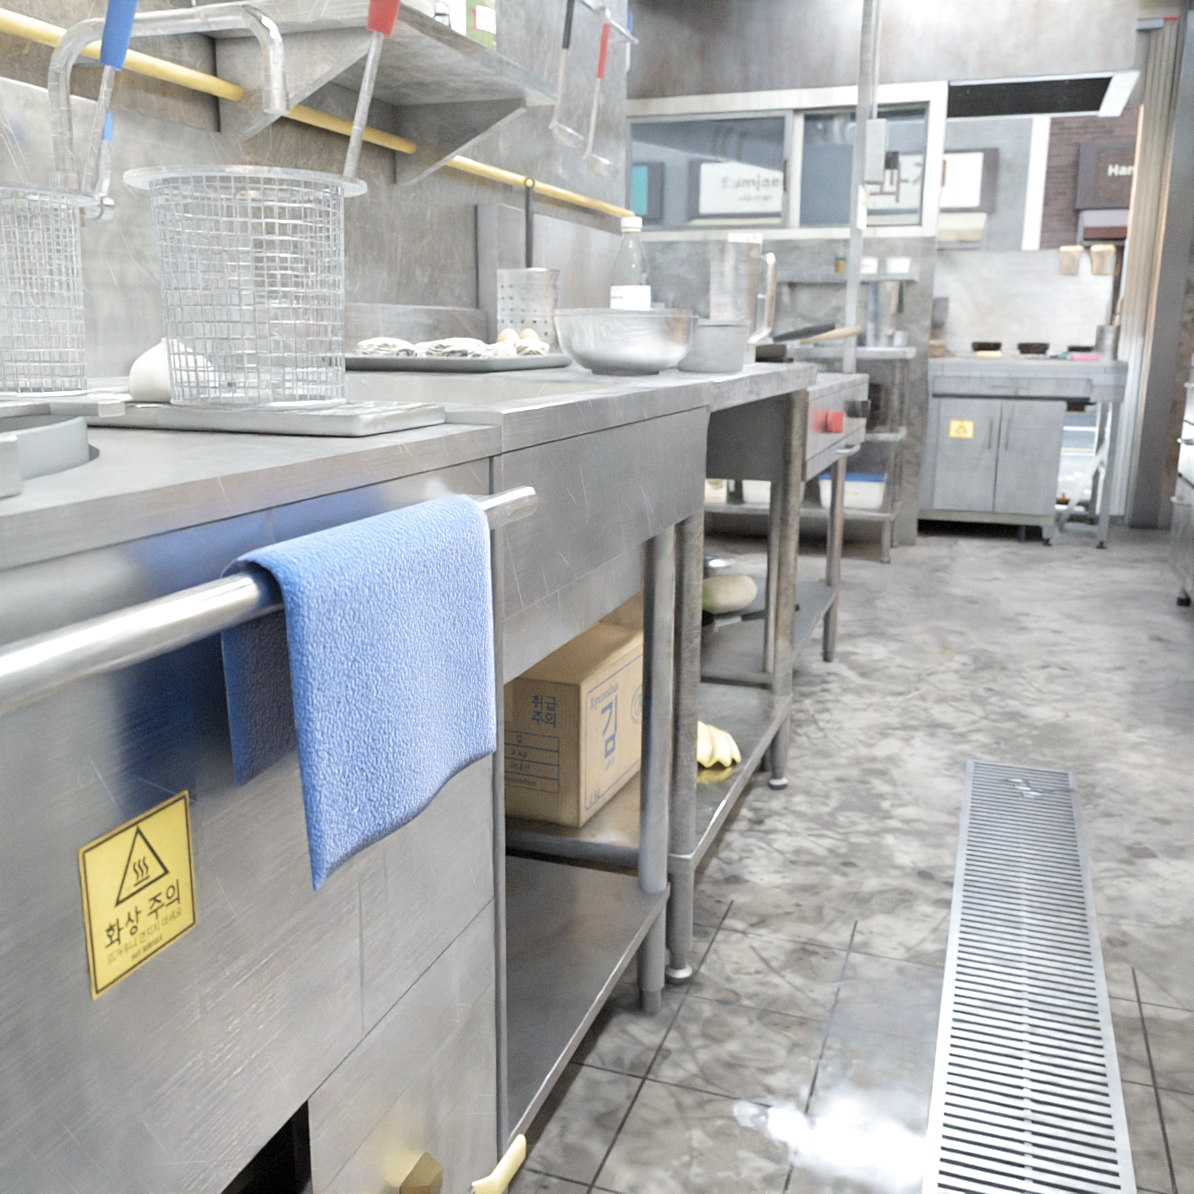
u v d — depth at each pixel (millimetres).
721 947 1768
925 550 5019
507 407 902
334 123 1801
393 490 718
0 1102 460
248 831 603
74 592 475
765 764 2470
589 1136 1351
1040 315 5714
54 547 457
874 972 1703
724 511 4904
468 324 2349
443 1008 851
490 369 1613
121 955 518
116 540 490
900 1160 1316
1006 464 5118
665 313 1521
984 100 5523
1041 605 4018
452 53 1656
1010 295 5749
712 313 2141
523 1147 887
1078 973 1703
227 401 799
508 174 2423
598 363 1563
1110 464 5008
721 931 1816
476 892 891
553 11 2694
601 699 1736
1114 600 4102
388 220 2068
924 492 5275
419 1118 827
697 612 1547
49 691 410
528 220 2285
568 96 2823
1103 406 5603
